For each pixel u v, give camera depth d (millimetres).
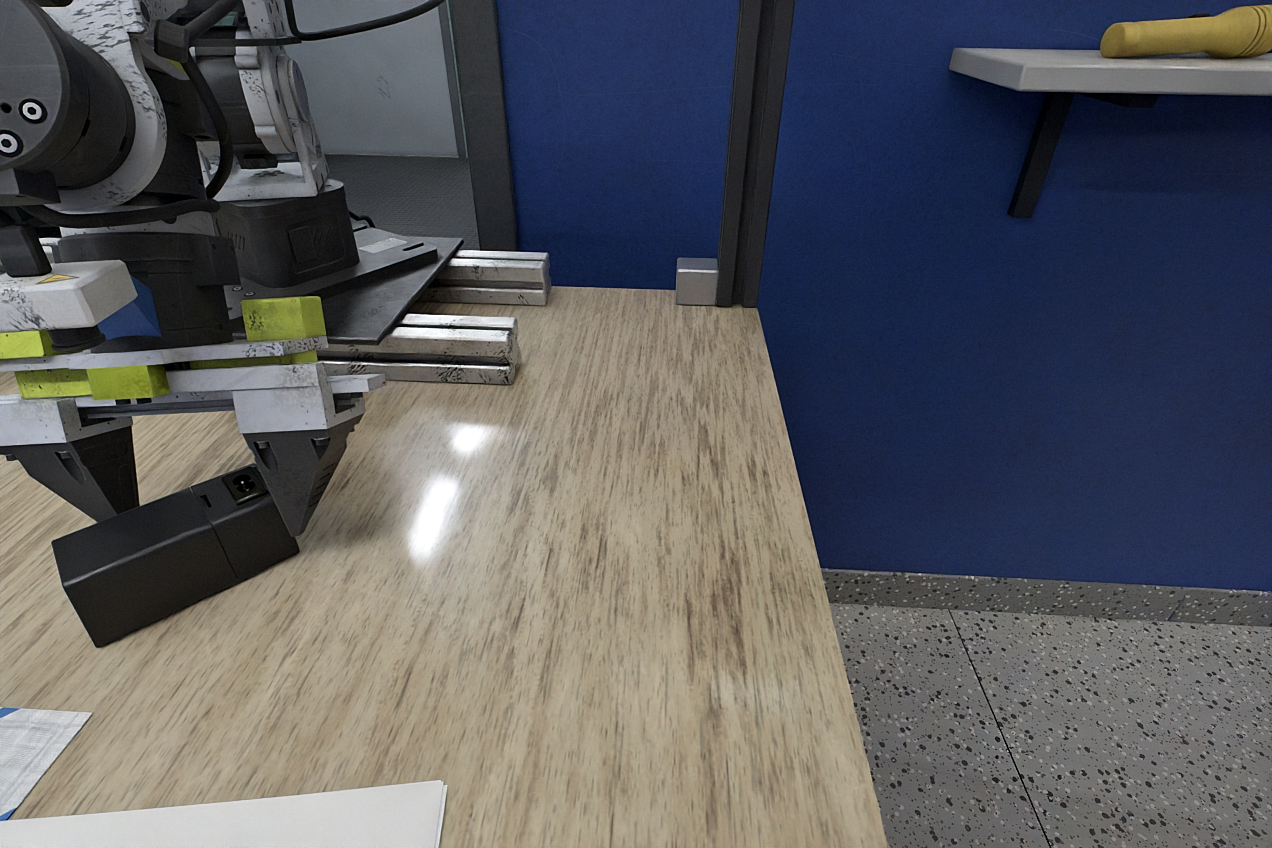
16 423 305
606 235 870
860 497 1096
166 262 289
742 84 525
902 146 787
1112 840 898
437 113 4232
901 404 989
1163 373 934
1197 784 963
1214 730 1034
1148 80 575
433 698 284
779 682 293
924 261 864
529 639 310
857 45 731
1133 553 1129
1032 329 909
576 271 901
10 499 390
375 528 372
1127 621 1211
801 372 969
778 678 294
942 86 749
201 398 310
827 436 1030
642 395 496
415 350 493
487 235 868
